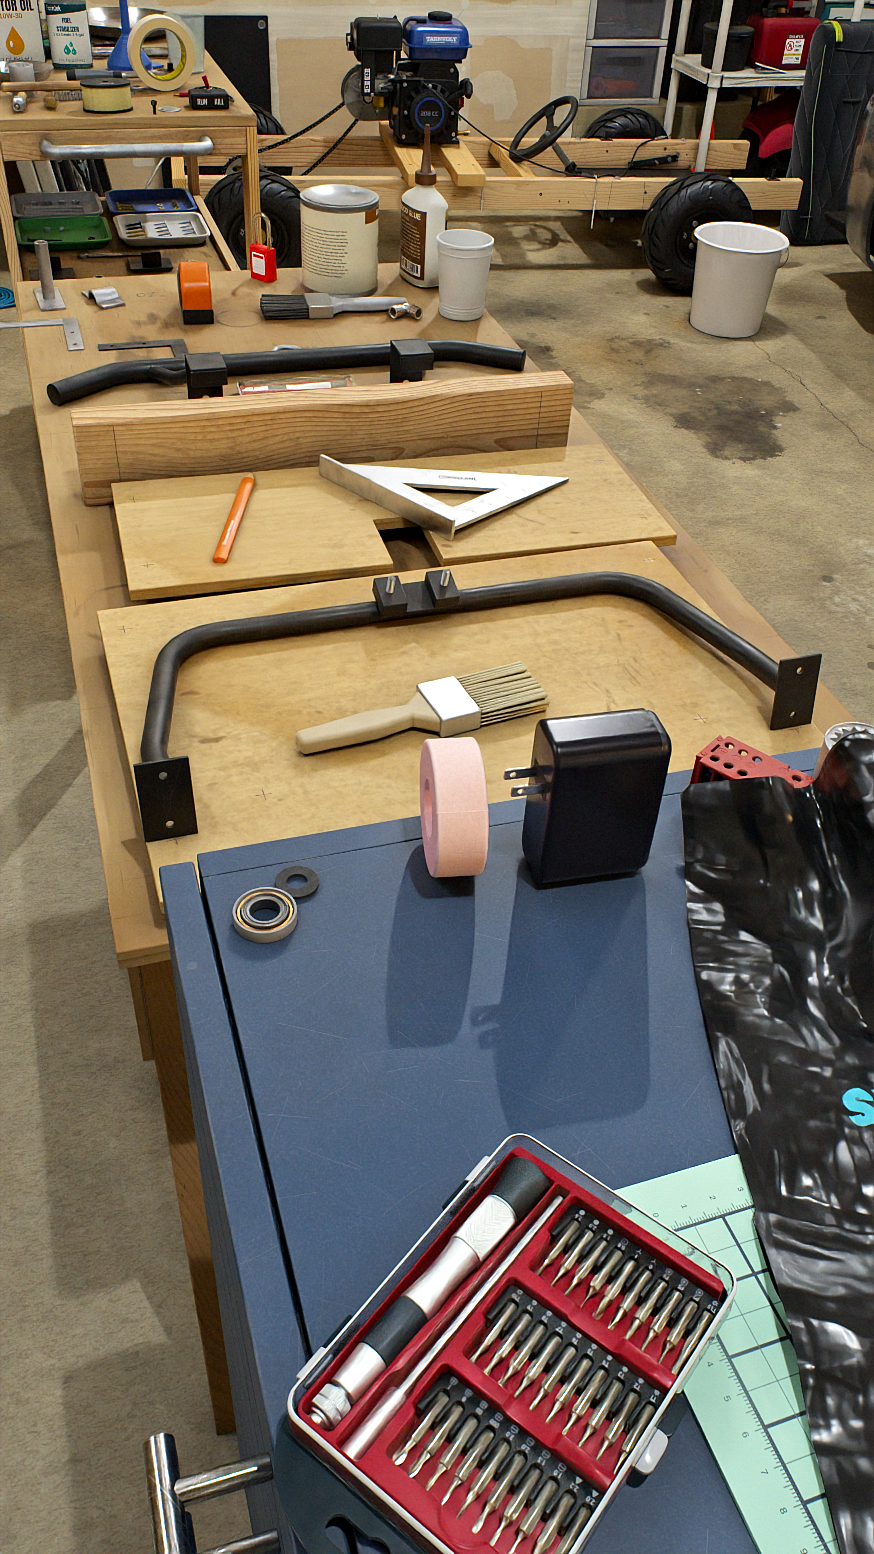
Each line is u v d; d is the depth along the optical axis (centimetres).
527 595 108.4
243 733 93.5
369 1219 48.5
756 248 378.3
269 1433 42.6
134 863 86.8
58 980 174.0
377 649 102.9
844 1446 42.3
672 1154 51.4
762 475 305.9
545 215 461.6
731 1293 44.1
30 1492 124.1
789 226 444.9
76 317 163.1
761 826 63.0
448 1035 55.5
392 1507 38.6
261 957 58.4
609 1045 55.5
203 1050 54.5
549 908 61.8
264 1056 54.1
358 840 64.9
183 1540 42.6
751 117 458.2
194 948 58.9
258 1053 54.2
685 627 107.8
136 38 212.5
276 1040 54.8
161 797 82.6
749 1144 51.3
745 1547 40.3
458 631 105.5
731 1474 41.8
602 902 62.3
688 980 58.7
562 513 122.4
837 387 350.7
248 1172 50.0
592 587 110.1
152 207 280.9
